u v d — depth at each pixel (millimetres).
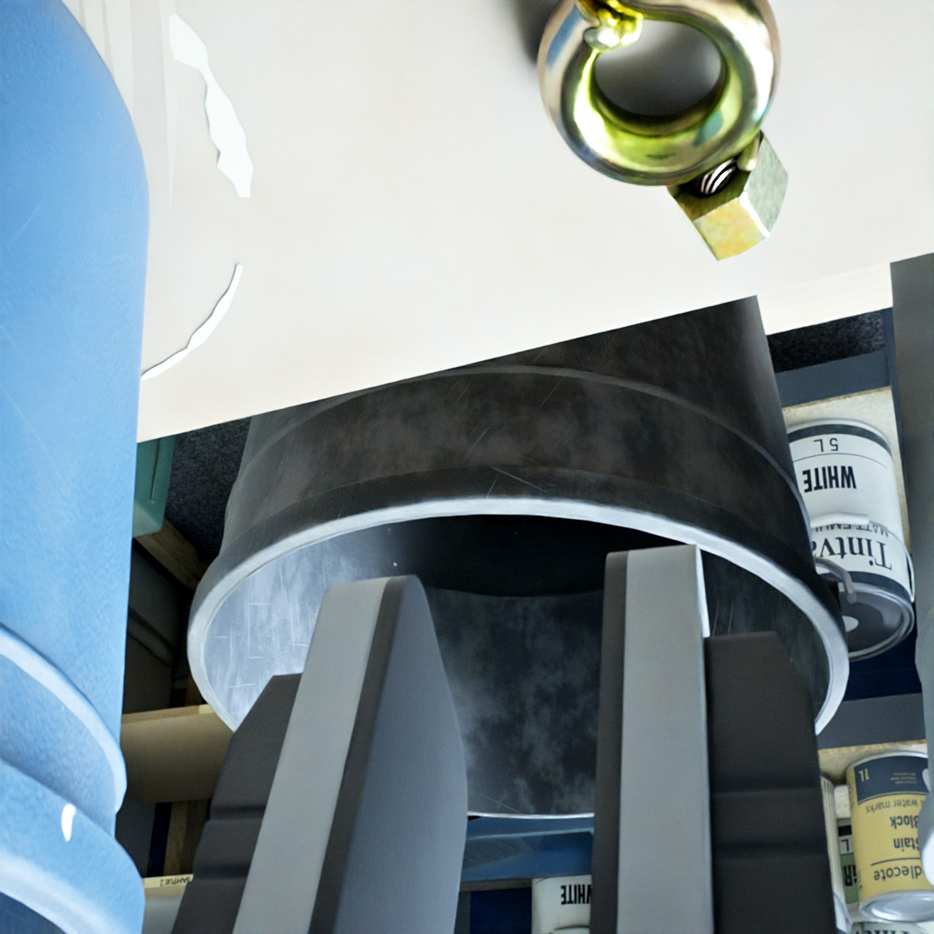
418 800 88
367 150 246
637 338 427
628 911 65
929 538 418
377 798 79
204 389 314
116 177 226
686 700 74
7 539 174
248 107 239
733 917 68
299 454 433
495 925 1884
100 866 174
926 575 419
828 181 246
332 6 219
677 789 70
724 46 202
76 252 206
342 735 80
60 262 200
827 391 1539
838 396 1531
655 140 223
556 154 244
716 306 462
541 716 628
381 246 268
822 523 1494
